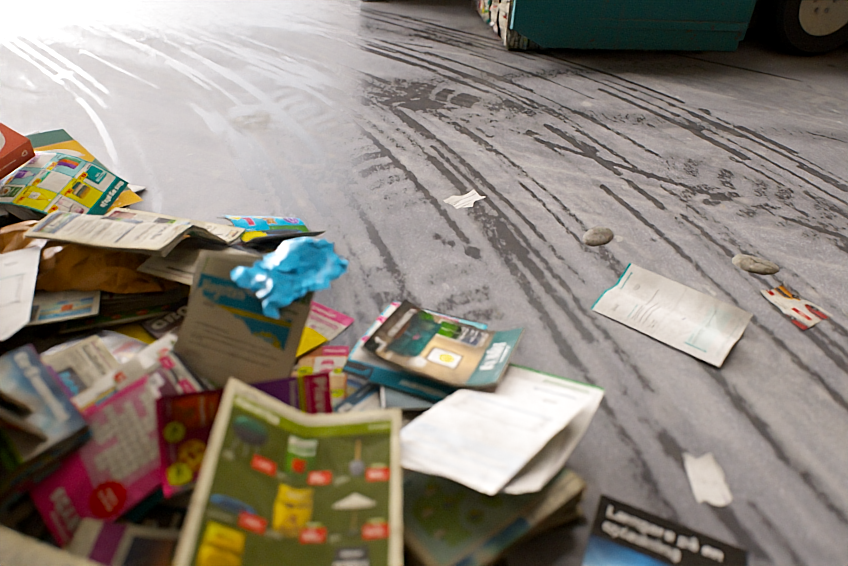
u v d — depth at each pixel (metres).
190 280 1.292
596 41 3.182
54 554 0.713
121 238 1.282
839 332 1.378
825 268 1.601
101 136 2.113
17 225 1.444
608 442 1.087
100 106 2.351
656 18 3.142
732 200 1.909
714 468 1.047
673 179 2.020
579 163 2.096
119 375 1.032
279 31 3.437
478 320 1.359
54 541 0.887
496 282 1.484
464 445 0.910
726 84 2.950
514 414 0.980
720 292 1.489
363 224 1.689
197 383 0.997
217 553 0.719
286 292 1.054
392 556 0.768
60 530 0.859
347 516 0.817
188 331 1.059
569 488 0.907
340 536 0.796
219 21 3.572
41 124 2.179
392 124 2.325
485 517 0.870
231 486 0.787
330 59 3.017
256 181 1.879
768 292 1.488
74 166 1.644
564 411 0.974
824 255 1.656
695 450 1.080
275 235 1.419
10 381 0.936
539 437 0.905
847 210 1.886
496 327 1.341
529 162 2.085
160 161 1.968
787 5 3.279
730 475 1.039
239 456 0.824
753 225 1.780
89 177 1.643
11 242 1.404
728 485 1.021
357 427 0.931
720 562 0.890
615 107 2.599
